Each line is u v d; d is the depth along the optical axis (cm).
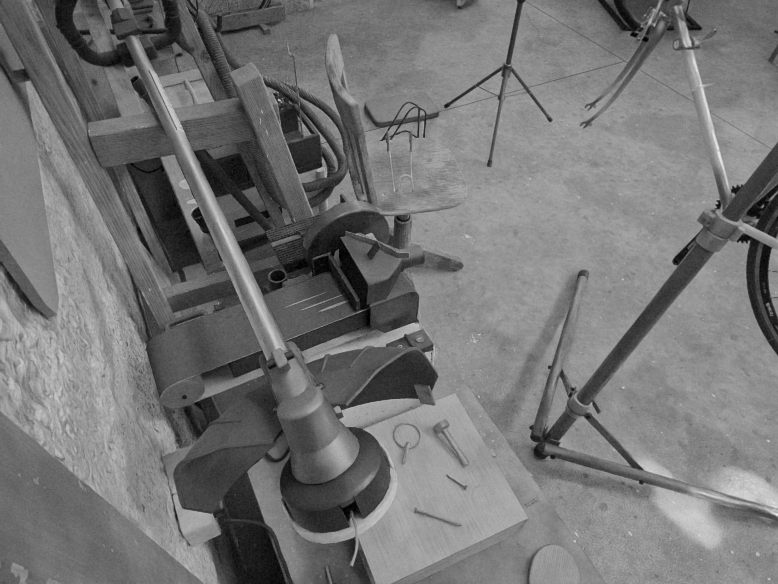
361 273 90.1
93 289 84.5
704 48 380.1
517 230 252.2
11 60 81.9
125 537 20.0
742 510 164.7
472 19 405.2
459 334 212.5
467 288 228.4
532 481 101.0
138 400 87.5
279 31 386.2
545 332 213.9
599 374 151.0
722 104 330.6
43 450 15.4
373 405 99.8
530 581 89.0
